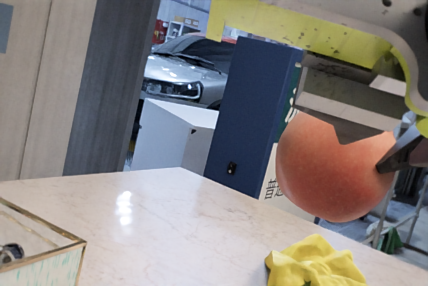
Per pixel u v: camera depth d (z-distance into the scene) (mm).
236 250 731
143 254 640
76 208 737
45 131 1456
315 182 307
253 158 1230
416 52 152
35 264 449
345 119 197
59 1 1365
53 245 475
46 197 751
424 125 161
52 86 1429
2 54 1277
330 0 156
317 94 181
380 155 303
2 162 1371
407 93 154
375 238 3230
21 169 1428
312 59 179
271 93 1202
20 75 1336
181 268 627
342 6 155
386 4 160
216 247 723
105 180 905
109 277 559
